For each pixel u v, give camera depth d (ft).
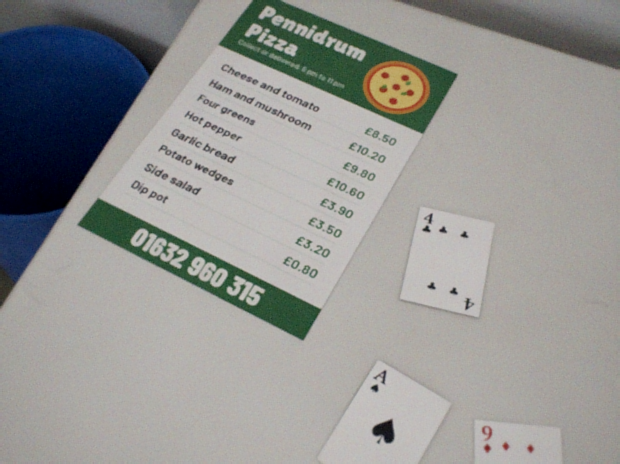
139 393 2.047
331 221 2.290
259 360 2.094
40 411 2.020
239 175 2.357
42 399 2.034
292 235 2.267
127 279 2.196
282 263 2.225
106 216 2.284
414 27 2.643
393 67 2.559
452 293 2.189
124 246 2.240
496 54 2.595
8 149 4.093
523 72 2.563
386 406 2.038
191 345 2.110
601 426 2.029
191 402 2.038
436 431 2.015
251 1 2.683
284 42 2.599
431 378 2.080
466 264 2.232
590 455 1.994
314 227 2.280
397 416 2.027
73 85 3.954
